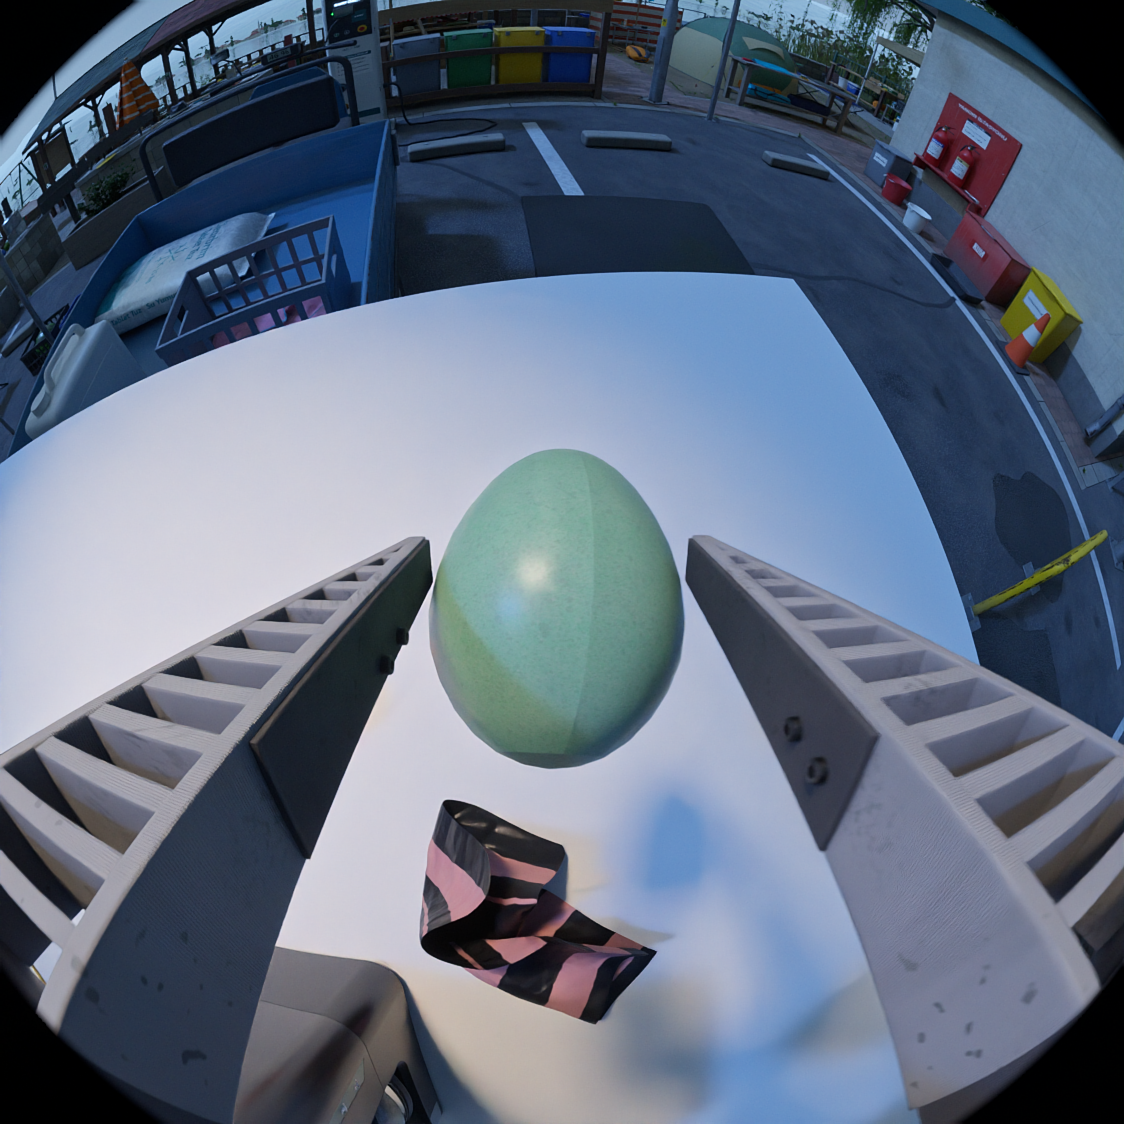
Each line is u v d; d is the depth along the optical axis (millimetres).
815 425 434
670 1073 211
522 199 2025
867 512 402
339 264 907
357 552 359
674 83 3534
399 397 414
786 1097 183
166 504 363
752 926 269
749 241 2055
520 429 407
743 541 381
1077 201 1048
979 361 1965
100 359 702
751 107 3406
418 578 101
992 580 1428
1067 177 990
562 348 445
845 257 2139
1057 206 1299
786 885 281
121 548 343
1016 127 1154
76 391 639
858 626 61
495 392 420
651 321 469
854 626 61
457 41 2203
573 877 283
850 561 381
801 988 242
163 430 393
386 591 80
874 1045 199
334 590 78
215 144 922
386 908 264
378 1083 134
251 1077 70
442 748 311
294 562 352
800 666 56
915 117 2164
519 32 2220
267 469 381
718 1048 221
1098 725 1185
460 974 248
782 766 58
